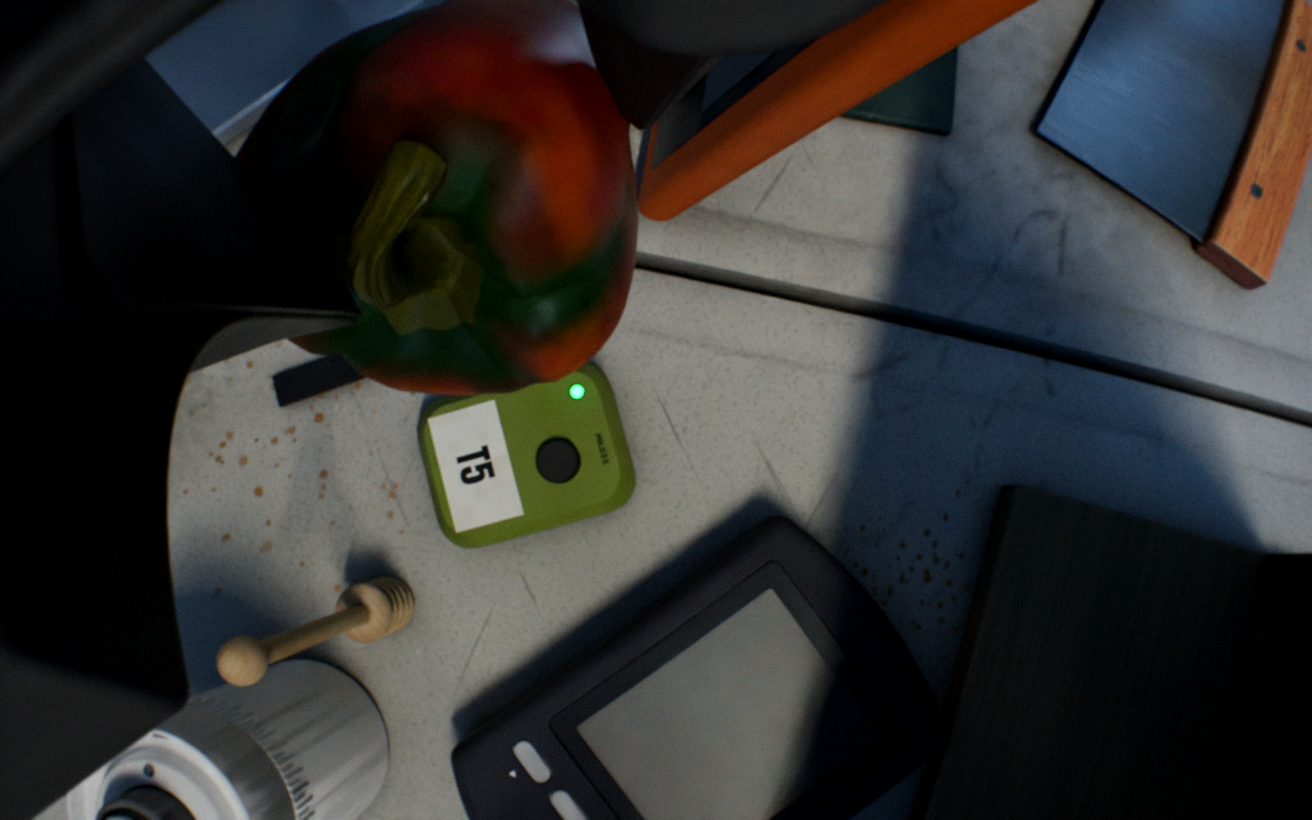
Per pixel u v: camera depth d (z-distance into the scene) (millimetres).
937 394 285
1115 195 289
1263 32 287
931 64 291
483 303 137
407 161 96
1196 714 254
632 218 158
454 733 276
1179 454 278
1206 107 284
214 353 76
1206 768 252
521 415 267
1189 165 281
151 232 57
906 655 251
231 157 108
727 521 281
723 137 216
